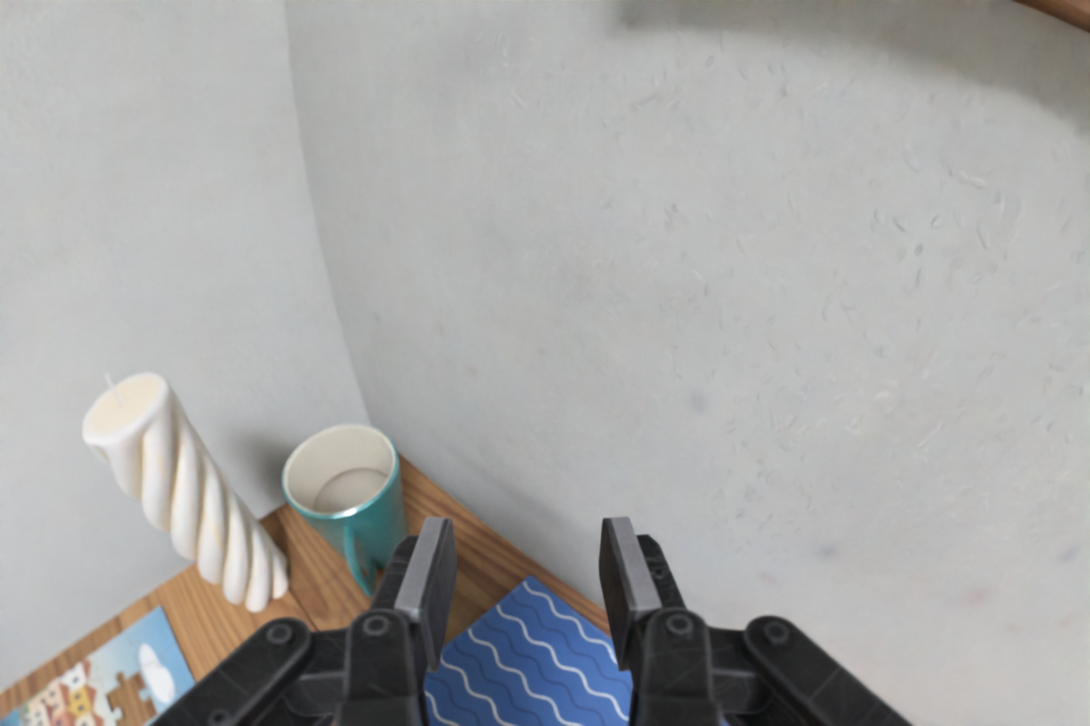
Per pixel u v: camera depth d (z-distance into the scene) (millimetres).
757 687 61
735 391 178
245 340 381
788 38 104
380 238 321
